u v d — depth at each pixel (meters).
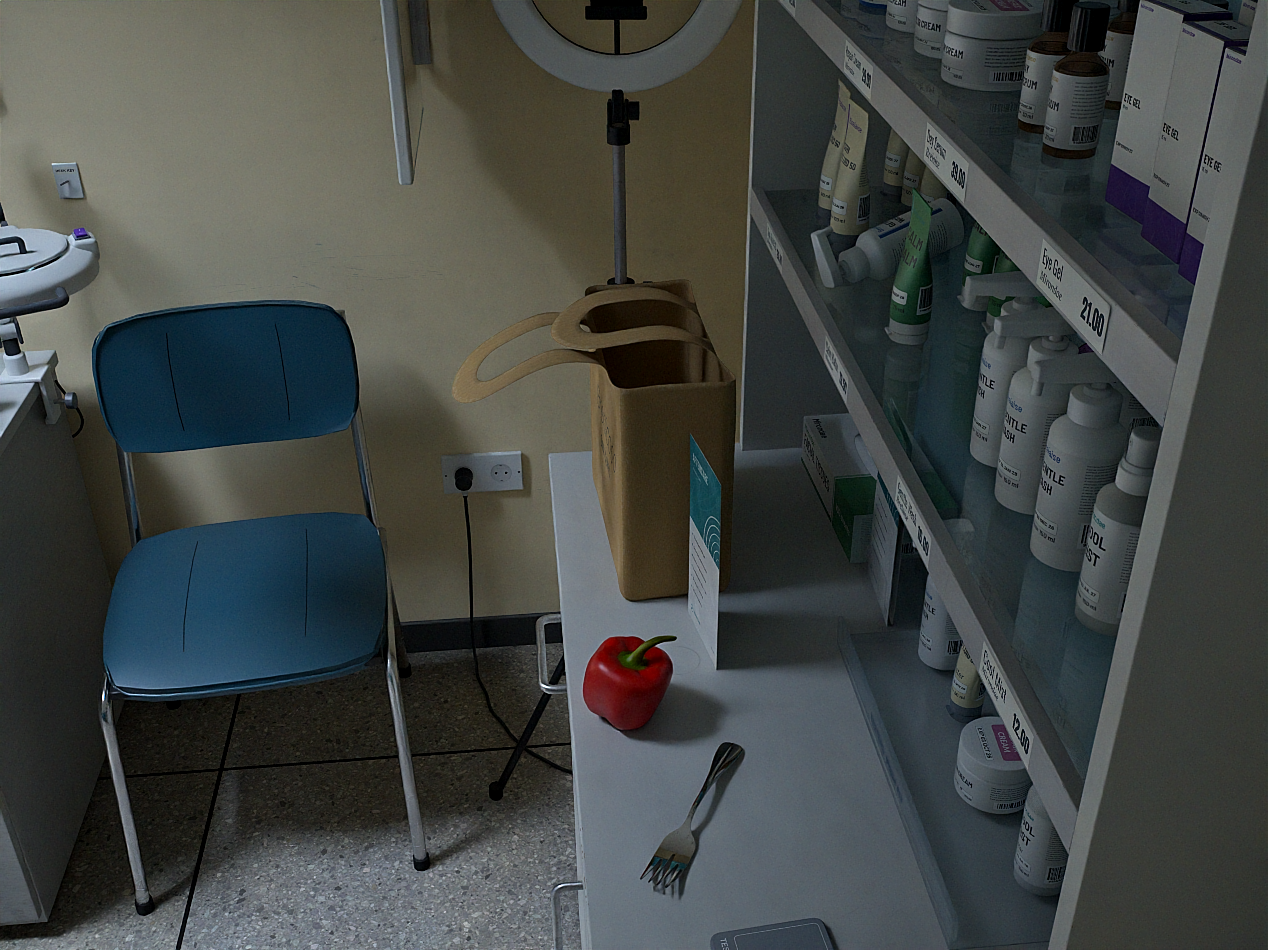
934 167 0.839
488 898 2.213
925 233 1.093
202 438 2.277
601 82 1.869
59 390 2.344
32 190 2.216
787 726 1.233
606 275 2.395
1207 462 0.548
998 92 1.322
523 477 2.593
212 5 2.096
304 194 2.265
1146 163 0.678
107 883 2.246
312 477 2.546
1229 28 0.609
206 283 2.328
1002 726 1.137
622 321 1.510
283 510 2.577
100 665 2.476
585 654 1.325
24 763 2.089
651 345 1.531
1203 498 0.557
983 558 1.447
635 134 2.269
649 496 1.334
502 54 2.179
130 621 2.114
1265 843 0.672
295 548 2.277
